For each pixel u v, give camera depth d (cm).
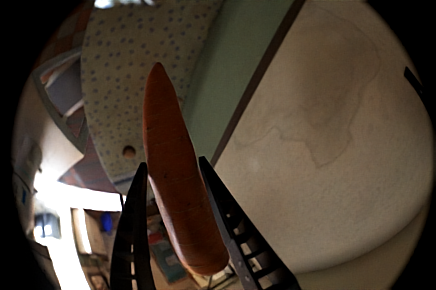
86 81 15.9
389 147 7.4
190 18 19.1
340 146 14.3
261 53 20.5
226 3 20.9
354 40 6.4
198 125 43.9
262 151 26.2
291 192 22.3
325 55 11.8
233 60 26.4
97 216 175.9
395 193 6.3
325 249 16.3
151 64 24.8
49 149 15.5
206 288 39.2
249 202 31.6
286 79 18.6
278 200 24.8
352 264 9.6
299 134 19.4
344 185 14.2
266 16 15.7
